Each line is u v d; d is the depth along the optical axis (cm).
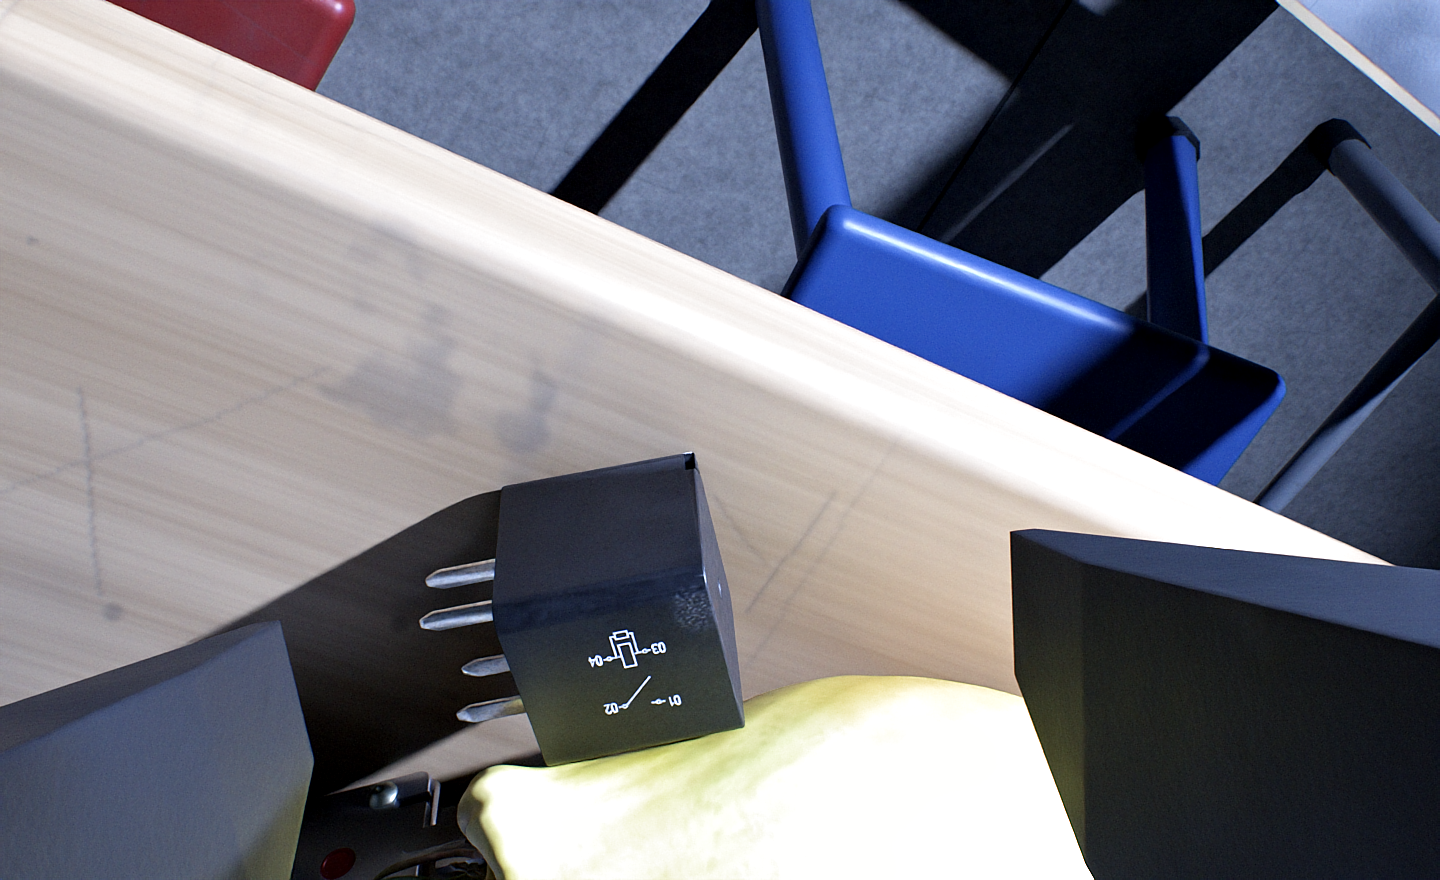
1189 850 6.7
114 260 17.5
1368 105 95.2
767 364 19.0
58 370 18.3
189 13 59.8
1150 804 7.0
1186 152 91.9
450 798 23.1
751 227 97.9
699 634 17.8
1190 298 81.9
